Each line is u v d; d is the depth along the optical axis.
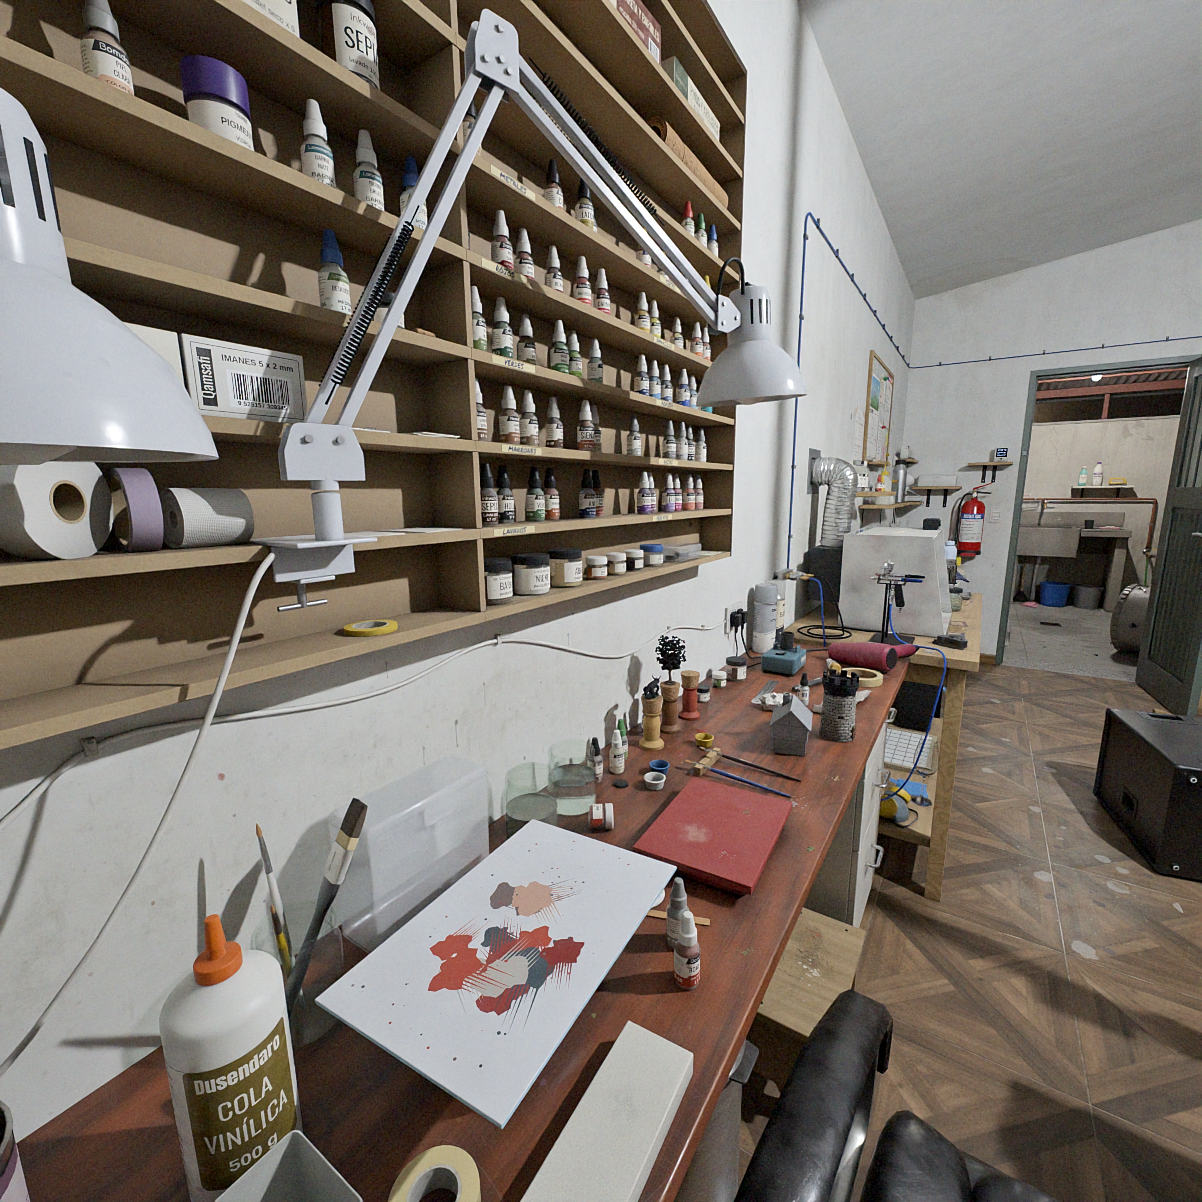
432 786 0.747
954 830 2.178
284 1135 0.402
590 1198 0.378
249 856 0.559
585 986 0.463
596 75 0.765
